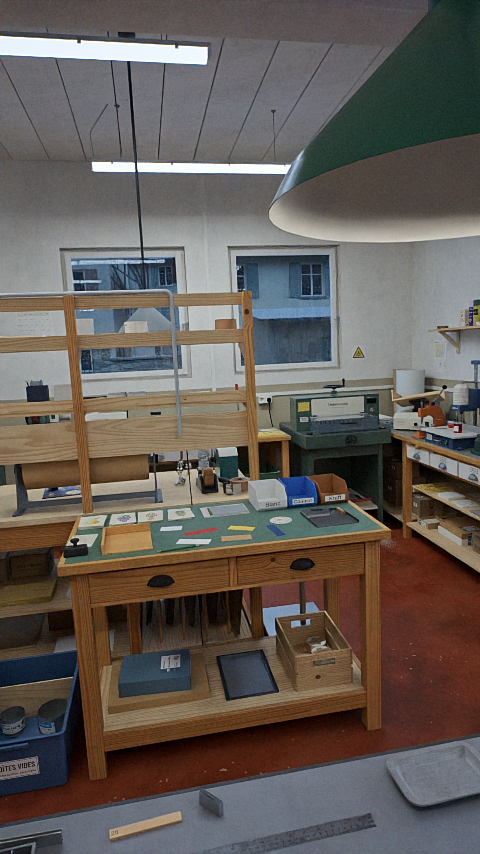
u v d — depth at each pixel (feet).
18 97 11.451
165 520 7.953
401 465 16.401
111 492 9.720
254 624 9.305
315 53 10.148
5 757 6.670
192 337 8.544
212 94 11.585
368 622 7.360
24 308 8.028
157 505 8.755
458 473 12.194
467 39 1.176
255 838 2.724
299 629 8.743
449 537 13.502
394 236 2.041
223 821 2.830
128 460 8.827
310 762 7.074
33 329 15.721
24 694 7.972
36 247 15.440
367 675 7.474
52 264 15.581
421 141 1.047
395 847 2.640
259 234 16.547
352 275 17.268
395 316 17.729
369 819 2.798
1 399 15.837
